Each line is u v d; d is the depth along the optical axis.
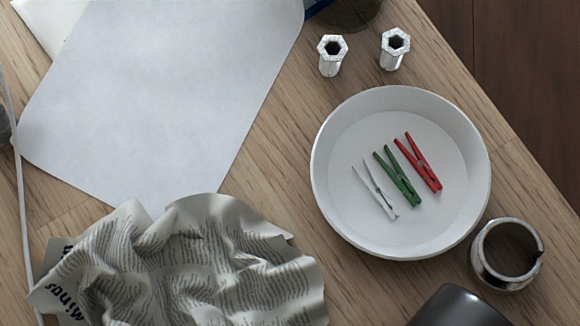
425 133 0.915
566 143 1.767
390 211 0.885
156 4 0.953
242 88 0.929
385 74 0.938
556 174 1.748
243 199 0.896
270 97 0.927
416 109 0.918
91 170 0.900
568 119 1.782
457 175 0.903
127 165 0.902
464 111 0.928
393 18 0.957
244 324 0.845
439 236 0.884
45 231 0.881
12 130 0.870
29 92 0.922
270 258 0.876
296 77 0.935
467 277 0.879
